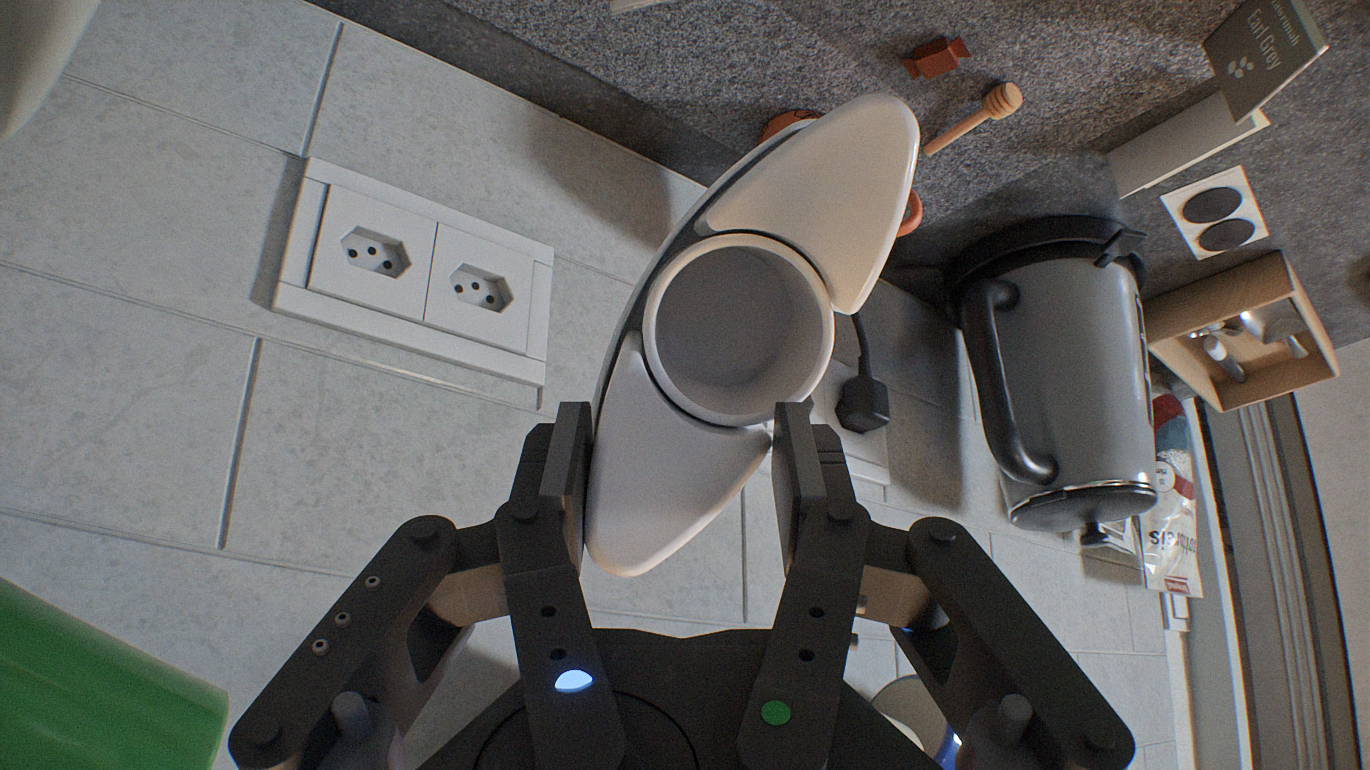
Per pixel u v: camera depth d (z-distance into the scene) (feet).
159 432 1.063
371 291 1.303
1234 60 1.354
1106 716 0.372
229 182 1.227
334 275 1.268
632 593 1.496
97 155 1.096
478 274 1.471
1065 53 1.503
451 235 1.432
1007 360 2.071
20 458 0.932
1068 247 2.038
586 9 1.447
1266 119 1.628
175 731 0.751
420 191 1.457
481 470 1.377
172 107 1.193
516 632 0.406
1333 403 5.159
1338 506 4.968
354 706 0.383
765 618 1.685
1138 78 1.547
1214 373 2.884
